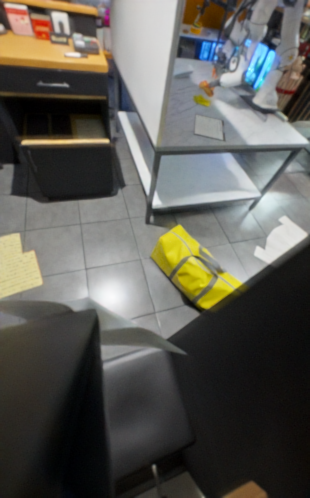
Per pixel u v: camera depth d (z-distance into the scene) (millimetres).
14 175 2002
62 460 55
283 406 306
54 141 1456
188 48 5382
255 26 1326
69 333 55
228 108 1700
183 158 2183
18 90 1140
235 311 385
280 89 2496
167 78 945
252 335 348
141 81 1283
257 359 346
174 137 1321
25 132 1463
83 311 95
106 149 1580
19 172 2034
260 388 351
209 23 3619
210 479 684
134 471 516
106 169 1733
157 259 1614
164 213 2021
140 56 1224
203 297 1371
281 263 267
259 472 396
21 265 1505
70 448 62
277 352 299
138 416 576
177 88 1772
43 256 1584
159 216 1989
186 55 5015
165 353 669
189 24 3567
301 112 3425
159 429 562
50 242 1659
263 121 1643
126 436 546
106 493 54
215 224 2042
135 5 1164
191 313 1511
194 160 2193
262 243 1996
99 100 1663
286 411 301
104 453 61
